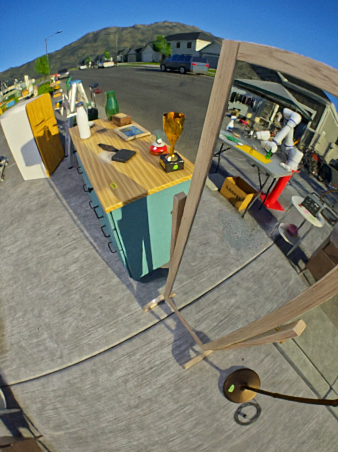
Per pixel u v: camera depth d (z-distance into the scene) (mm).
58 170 2255
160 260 1299
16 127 1472
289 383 857
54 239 1551
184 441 617
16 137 1576
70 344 1008
